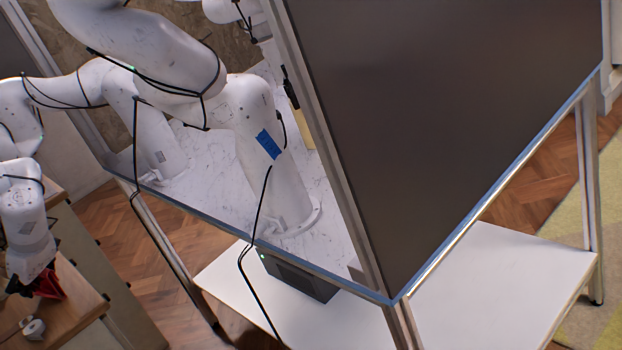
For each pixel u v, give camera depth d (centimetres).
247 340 188.7
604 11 208.6
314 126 63.6
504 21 82.7
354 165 65.1
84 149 337.1
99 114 158.6
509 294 139.1
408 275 78.0
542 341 125.3
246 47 189.5
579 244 173.7
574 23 100.1
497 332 130.8
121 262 261.4
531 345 124.8
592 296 151.6
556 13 94.2
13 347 109.8
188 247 252.4
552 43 95.4
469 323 135.7
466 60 77.5
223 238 248.8
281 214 96.5
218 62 78.9
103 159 155.5
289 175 93.9
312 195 107.1
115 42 68.0
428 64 71.5
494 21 80.7
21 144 127.6
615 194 187.0
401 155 71.2
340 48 59.7
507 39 84.4
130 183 153.0
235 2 89.8
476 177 86.1
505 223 194.3
